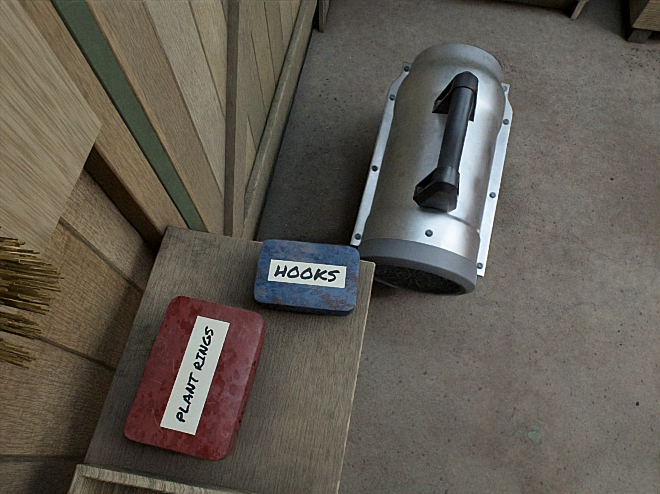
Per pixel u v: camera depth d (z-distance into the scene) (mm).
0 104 286
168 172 560
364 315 538
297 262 520
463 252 890
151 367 462
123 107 441
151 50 550
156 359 464
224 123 842
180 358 465
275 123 1141
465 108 838
